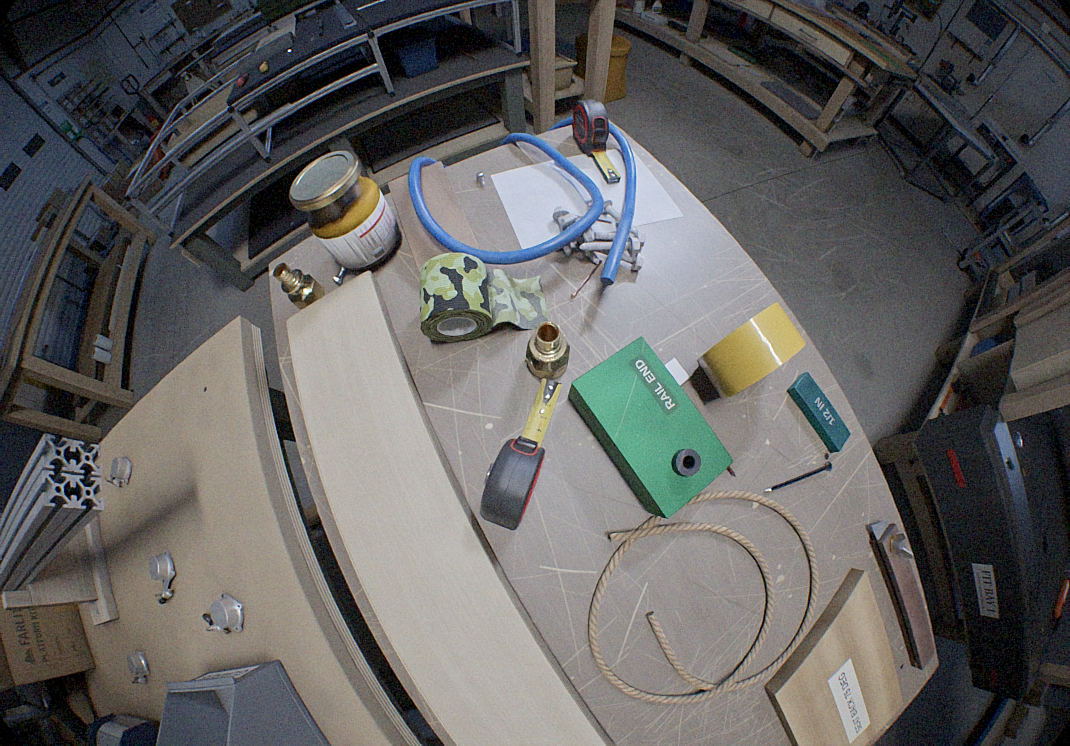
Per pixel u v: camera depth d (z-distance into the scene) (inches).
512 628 7.16
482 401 10.12
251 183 37.95
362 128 43.14
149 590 7.47
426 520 8.19
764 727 6.03
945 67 41.18
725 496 8.70
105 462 9.38
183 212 37.83
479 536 8.19
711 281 11.26
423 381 10.37
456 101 63.84
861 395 44.18
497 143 59.83
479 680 6.62
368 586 7.55
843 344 47.34
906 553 6.53
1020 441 15.02
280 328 11.26
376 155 58.33
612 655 7.57
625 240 10.29
